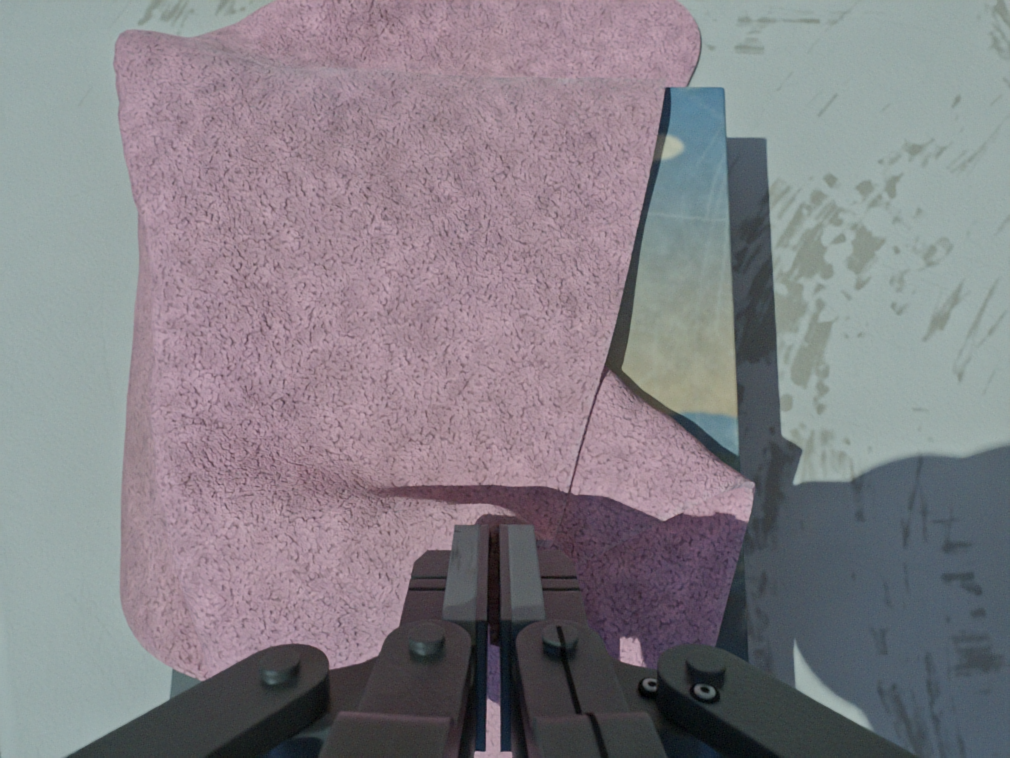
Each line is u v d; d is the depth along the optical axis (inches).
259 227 6.66
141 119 6.90
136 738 3.11
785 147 9.35
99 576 8.49
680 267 7.22
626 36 9.62
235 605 5.96
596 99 7.41
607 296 6.87
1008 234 9.07
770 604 8.28
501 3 9.73
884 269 9.01
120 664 8.30
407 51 9.38
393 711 3.28
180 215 6.55
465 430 6.72
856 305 8.93
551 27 9.67
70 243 9.29
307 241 6.74
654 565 6.60
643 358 7.05
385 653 3.72
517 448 6.66
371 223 6.82
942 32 9.62
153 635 6.65
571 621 4.02
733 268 9.05
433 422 6.74
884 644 8.17
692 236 7.28
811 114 9.43
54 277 9.21
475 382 6.75
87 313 9.11
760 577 8.34
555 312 6.79
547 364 6.69
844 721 3.24
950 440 8.59
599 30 9.64
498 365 6.74
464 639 3.85
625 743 2.82
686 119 7.52
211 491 6.18
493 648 5.72
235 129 6.89
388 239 6.81
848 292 8.97
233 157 6.78
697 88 7.59
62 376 8.96
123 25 9.88
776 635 8.21
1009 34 9.59
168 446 6.39
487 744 5.84
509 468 6.65
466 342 6.77
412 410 6.75
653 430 6.47
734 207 9.21
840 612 8.25
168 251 6.52
